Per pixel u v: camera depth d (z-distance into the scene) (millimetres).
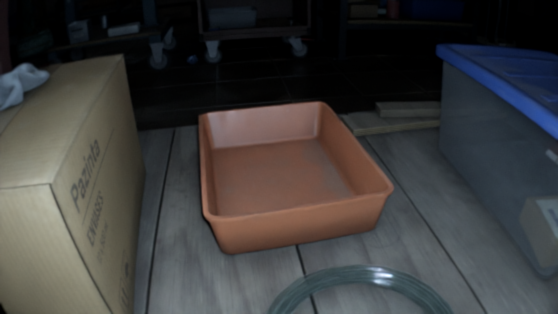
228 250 451
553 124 340
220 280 423
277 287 416
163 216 527
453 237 480
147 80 1693
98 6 2942
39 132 290
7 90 357
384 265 443
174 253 461
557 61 589
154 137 749
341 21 1810
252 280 425
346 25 1824
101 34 1758
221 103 1420
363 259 454
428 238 483
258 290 411
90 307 283
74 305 278
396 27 1878
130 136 531
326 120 691
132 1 2957
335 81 1633
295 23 2005
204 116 666
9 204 217
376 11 1904
